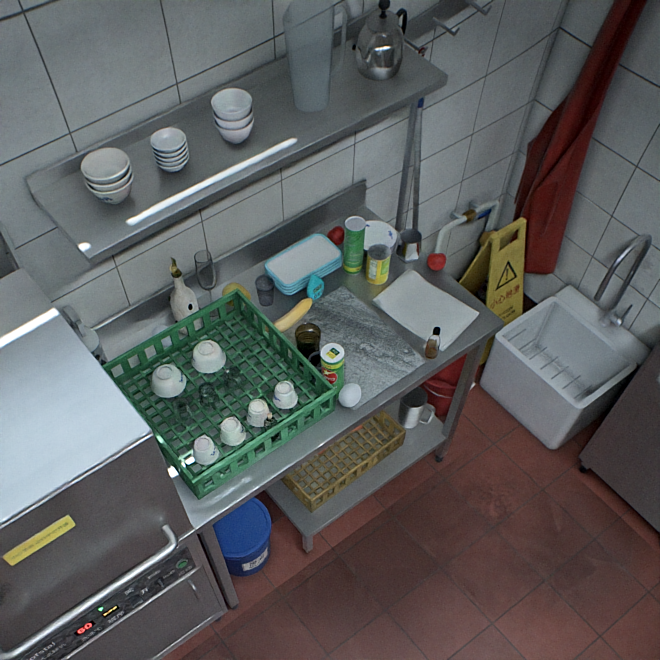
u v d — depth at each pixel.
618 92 2.172
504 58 2.150
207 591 2.127
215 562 2.054
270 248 2.117
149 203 1.446
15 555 1.316
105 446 1.278
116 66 1.397
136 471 1.367
